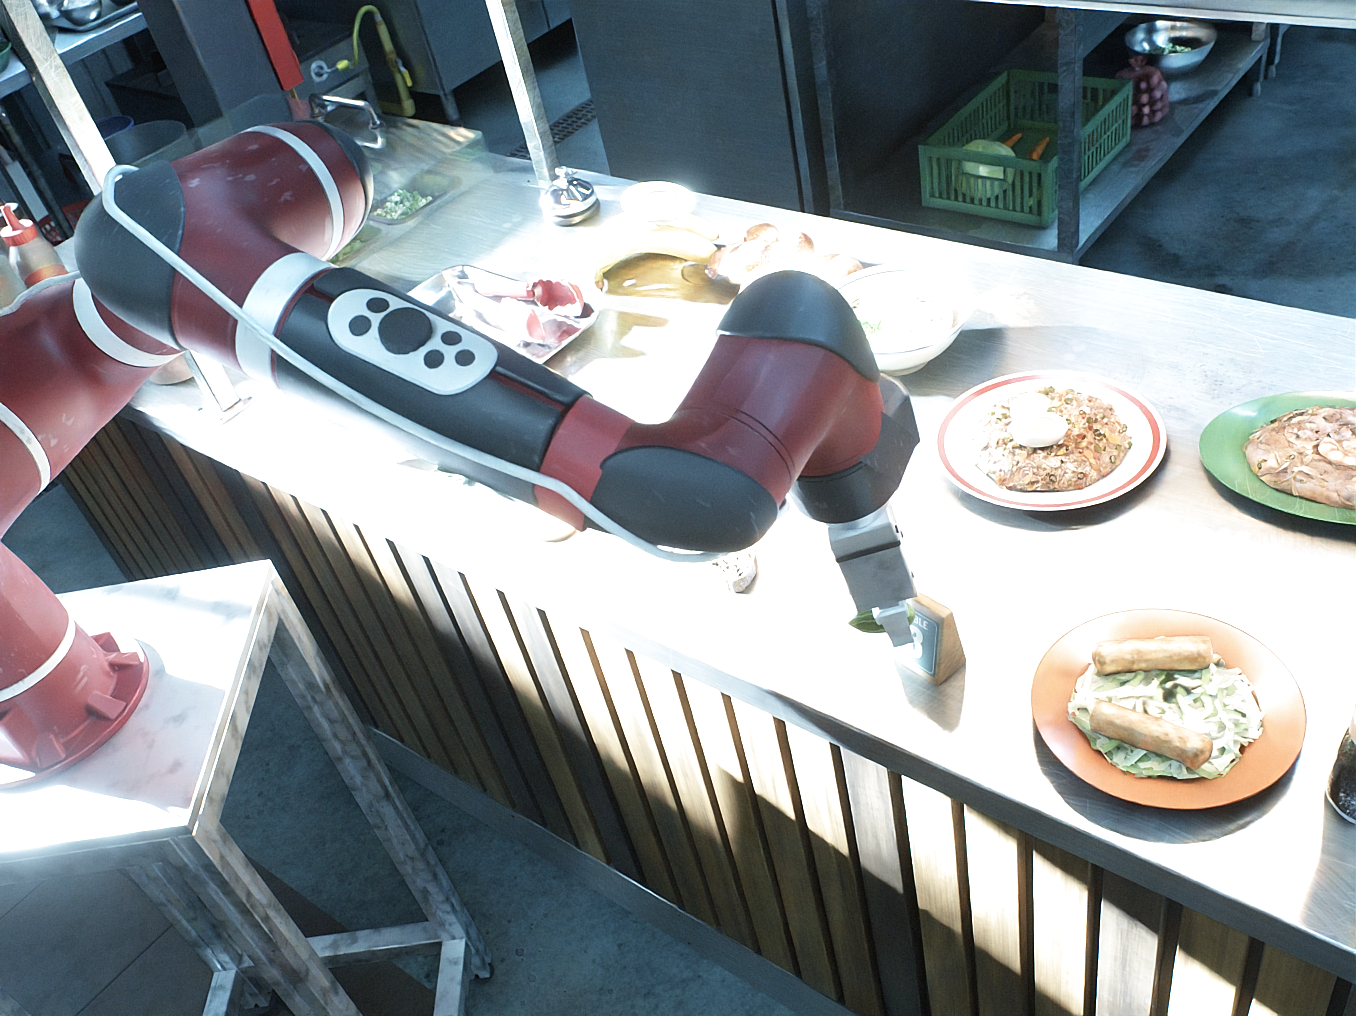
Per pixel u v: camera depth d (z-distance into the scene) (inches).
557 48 195.60
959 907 48.20
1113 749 39.84
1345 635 42.32
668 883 66.11
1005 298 60.56
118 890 88.68
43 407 43.19
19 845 46.27
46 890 89.84
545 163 77.92
